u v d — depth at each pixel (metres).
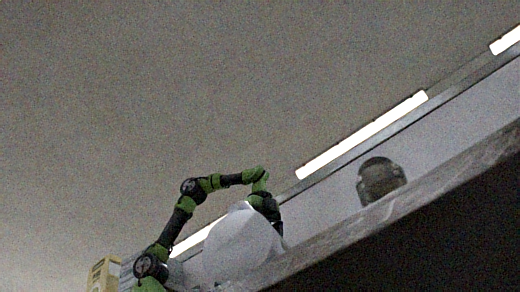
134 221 3.835
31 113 2.864
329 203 1.505
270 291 0.606
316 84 2.963
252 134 3.233
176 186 3.556
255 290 0.593
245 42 2.672
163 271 1.119
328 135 3.323
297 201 1.614
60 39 2.502
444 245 0.573
